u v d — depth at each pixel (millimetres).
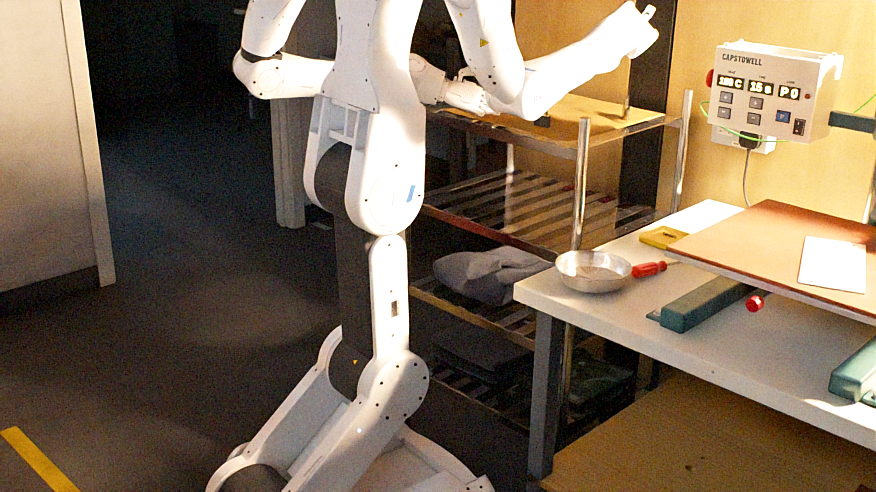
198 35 7026
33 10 3259
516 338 2257
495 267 2525
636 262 1907
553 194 2656
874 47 1923
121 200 4710
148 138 5792
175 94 6926
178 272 3888
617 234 2192
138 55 6687
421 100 2101
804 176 2104
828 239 1638
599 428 2137
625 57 2363
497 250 2622
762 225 1697
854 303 1392
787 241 1625
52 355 3210
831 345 1583
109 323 3443
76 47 3392
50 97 3388
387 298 1812
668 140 2336
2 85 3254
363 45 1629
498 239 2212
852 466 2017
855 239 1640
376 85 1627
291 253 4103
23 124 3345
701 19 2185
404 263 1813
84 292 3688
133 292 3697
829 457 2047
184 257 4038
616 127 2140
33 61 3308
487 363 2455
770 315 1688
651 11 1997
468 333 2624
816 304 1422
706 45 2193
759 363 1520
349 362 1878
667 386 2318
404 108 1652
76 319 3468
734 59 1830
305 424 1948
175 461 2652
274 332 3401
